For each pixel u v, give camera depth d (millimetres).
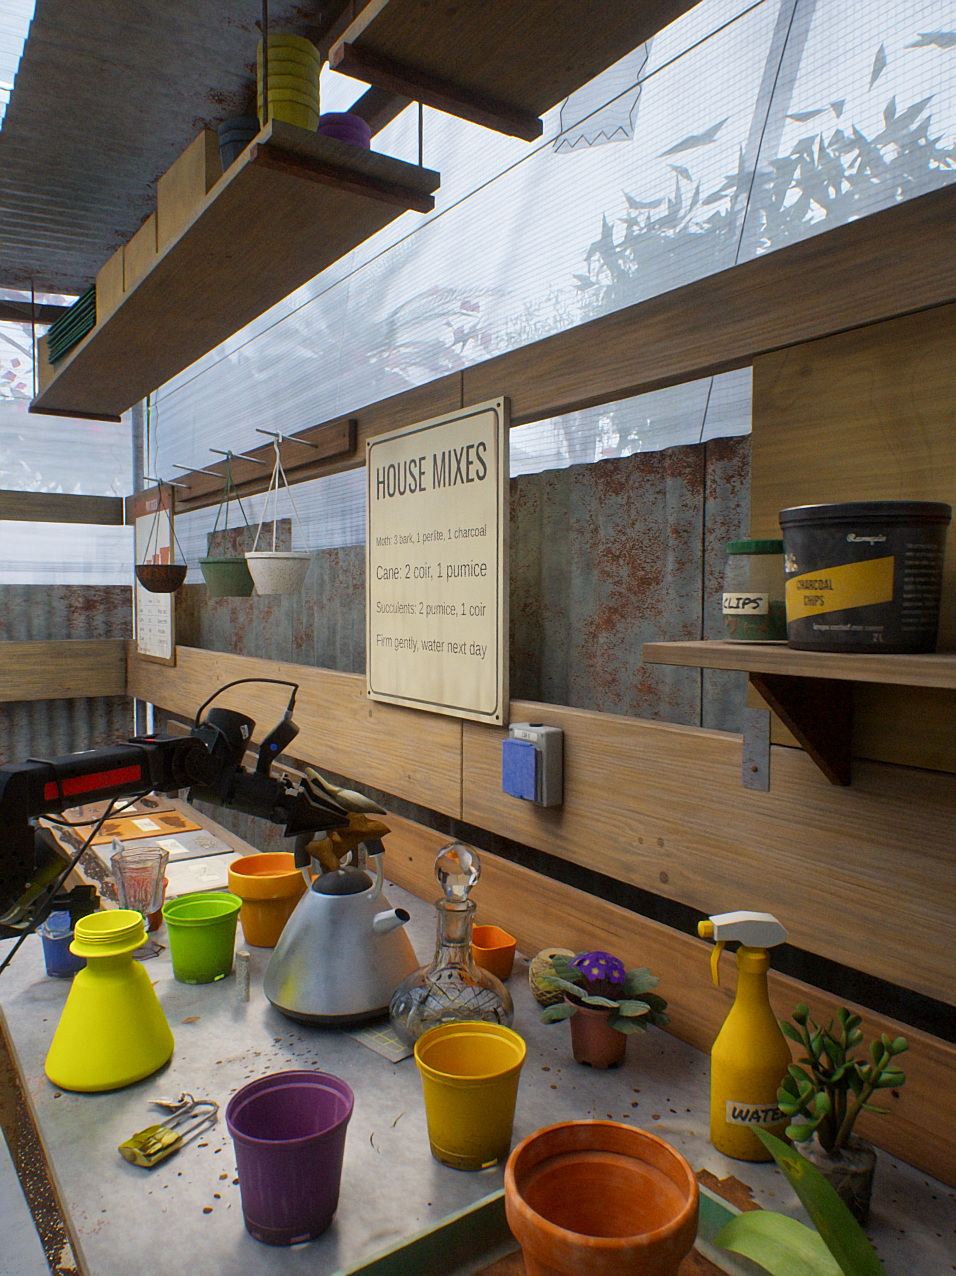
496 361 1535
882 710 964
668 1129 983
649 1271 623
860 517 782
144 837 2558
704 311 1155
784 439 1059
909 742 940
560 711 1414
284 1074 898
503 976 1361
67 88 2107
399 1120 999
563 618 1581
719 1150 940
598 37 1101
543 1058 1134
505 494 1505
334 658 2349
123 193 2691
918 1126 911
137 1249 800
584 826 1371
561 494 1576
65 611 3701
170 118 2258
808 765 1041
